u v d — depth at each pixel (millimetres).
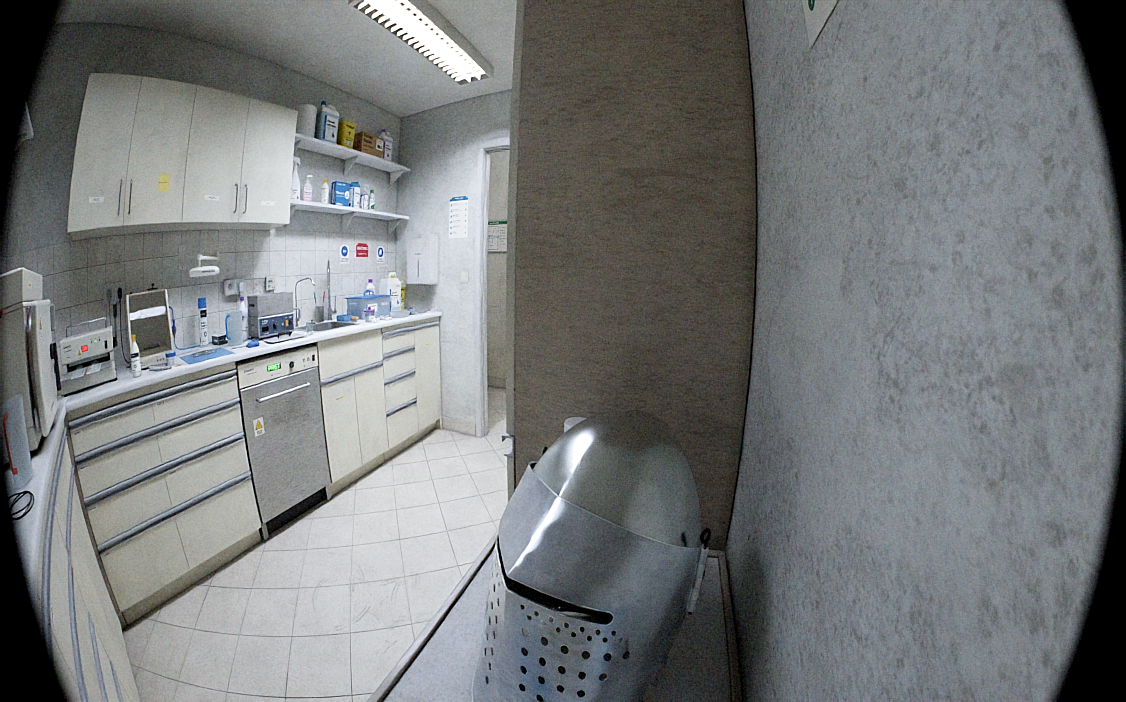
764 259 452
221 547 1160
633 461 312
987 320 66
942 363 98
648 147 525
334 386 2075
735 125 479
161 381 881
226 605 989
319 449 1937
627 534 275
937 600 73
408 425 2866
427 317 3045
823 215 248
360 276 2923
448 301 3230
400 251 3351
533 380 623
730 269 508
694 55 483
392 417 2666
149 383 809
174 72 930
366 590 1435
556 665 252
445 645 375
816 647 178
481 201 3028
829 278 240
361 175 2805
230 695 637
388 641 1204
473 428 3278
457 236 3132
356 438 2278
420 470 2612
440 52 2092
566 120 558
